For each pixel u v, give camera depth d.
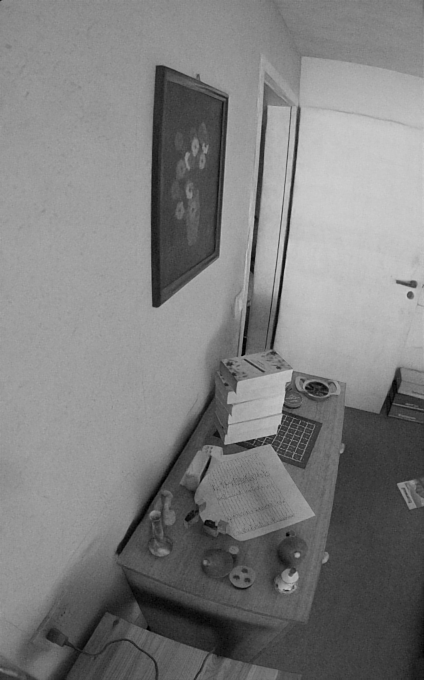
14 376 0.378
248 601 0.647
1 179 0.285
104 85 0.369
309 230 2.050
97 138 0.402
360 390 2.457
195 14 0.486
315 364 2.485
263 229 2.184
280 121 1.795
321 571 1.467
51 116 0.312
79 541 0.581
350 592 1.348
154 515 0.684
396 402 2.387
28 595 0.430
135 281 0.611
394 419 2.450
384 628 1.147
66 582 0.545
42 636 0.450
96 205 0.451
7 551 0.385
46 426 0.454
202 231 0.834
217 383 1.041
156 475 0.923
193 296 0.903
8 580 0.384
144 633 0.641
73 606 0.559
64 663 0.539
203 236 0.849
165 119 0.530
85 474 0.575
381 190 1.770
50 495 0.481
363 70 1.555
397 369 2.483
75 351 0.491
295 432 1.121
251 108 0.981
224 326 1.262
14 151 0.286
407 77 1.470
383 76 1.530
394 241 1.888
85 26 0.283
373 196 1.806
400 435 2.302
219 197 0.876
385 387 2.373
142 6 0.349
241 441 1.081
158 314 0.732
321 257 2.107
